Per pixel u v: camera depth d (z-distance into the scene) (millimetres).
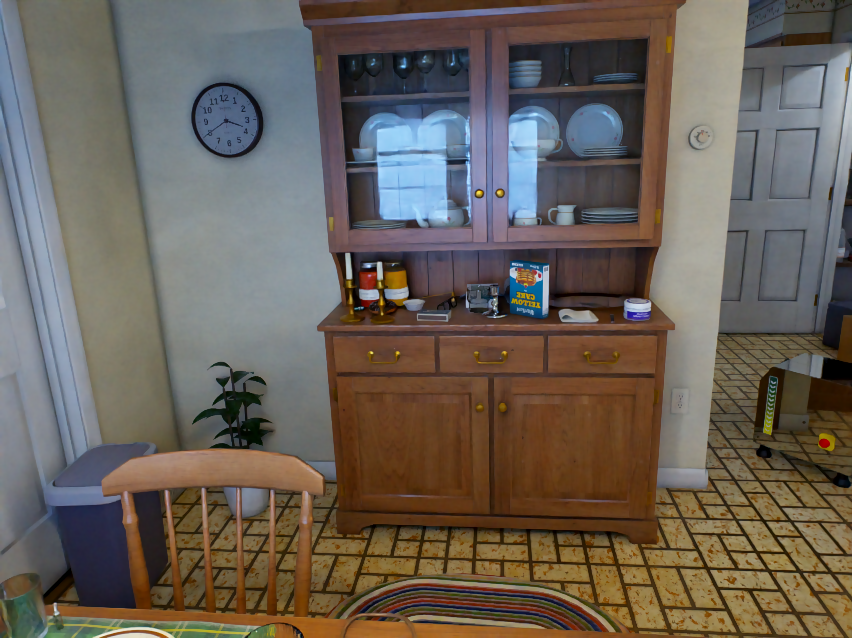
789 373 2712
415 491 2336
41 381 2124
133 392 2514
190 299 2676
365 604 2035
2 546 1967
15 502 2011
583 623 1921
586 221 2276
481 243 2176
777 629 1880
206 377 2770
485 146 2068
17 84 1905
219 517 2569
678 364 2527
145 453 2125
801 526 2371
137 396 2542
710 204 2347
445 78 2312
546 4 1945
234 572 2226
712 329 2474
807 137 4286
